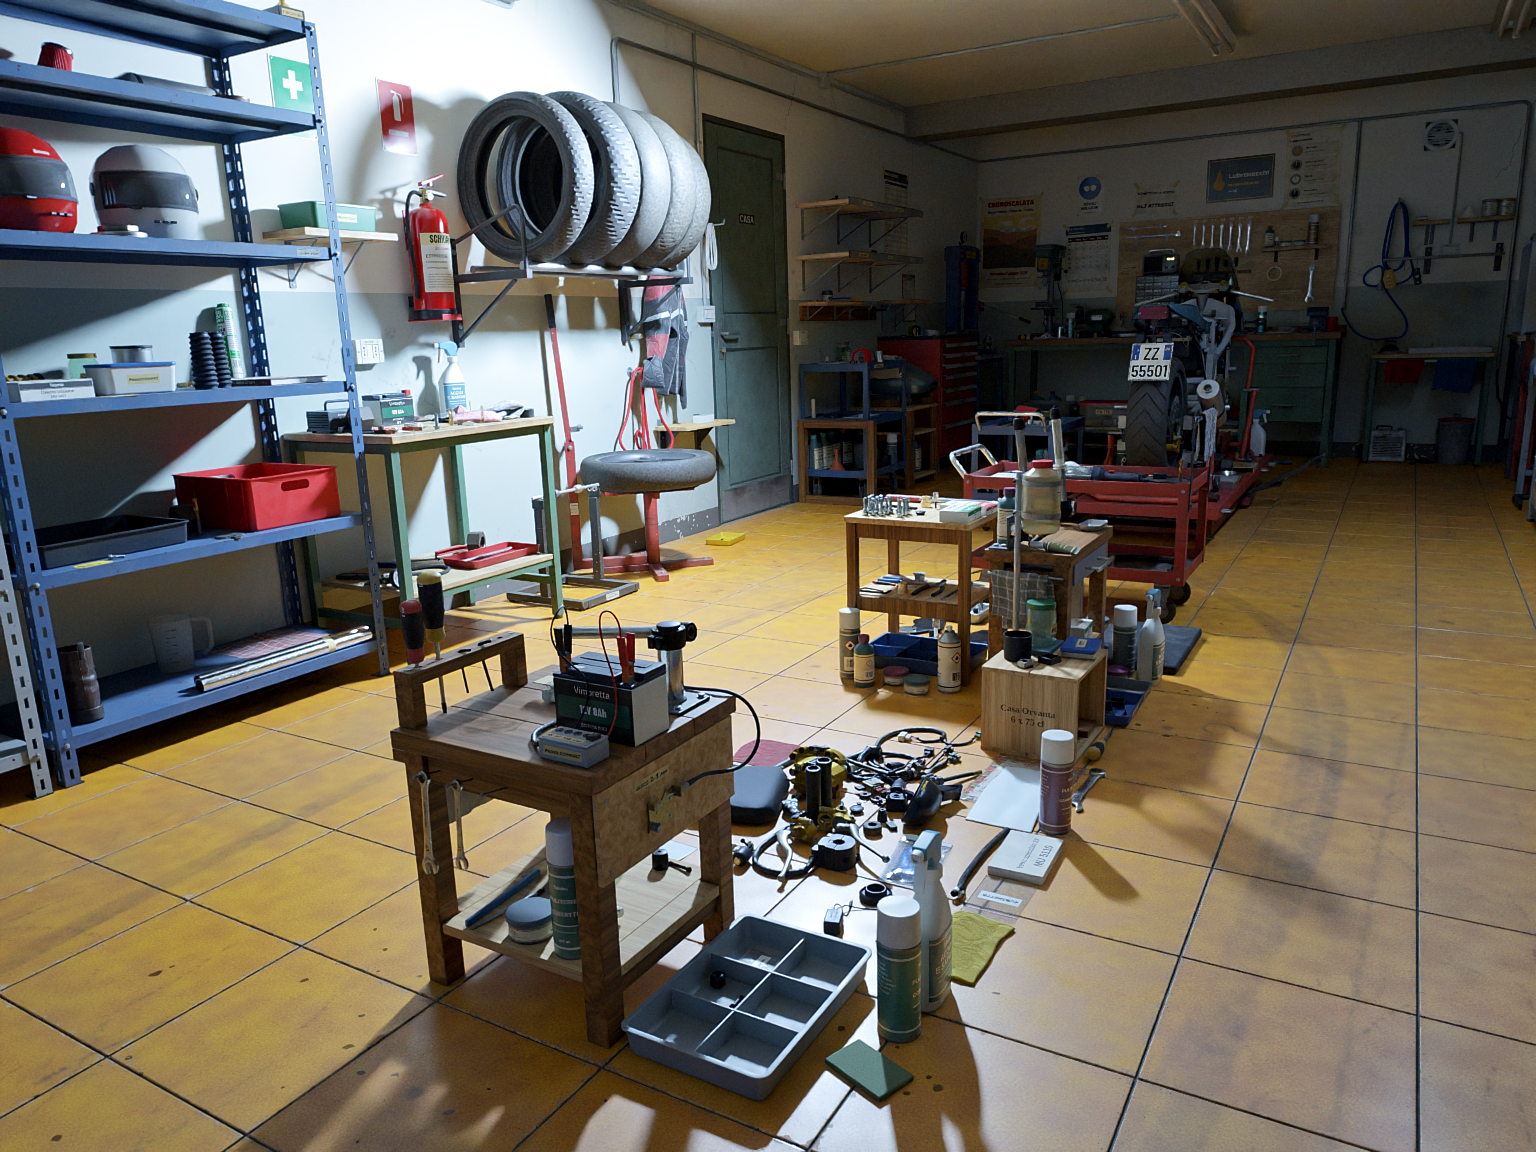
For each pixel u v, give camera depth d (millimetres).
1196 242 7979
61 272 2900
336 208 3395
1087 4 5146
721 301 5679
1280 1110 1418
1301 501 6022
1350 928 1832
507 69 4223
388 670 3421
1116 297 8375
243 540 2952
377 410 3644
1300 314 7728
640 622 3940
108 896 2079
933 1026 1613
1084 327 8100
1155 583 3616
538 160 4300
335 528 3205
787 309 6279
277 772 2659
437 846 1704
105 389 2678
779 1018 1637
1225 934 1827
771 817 2290
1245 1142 1365
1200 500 3881
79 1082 1550
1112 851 2126
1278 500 6079
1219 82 6415
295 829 2342
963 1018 1629
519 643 1845
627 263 4440
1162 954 1776
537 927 1652
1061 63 6307
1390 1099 1431
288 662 3114
